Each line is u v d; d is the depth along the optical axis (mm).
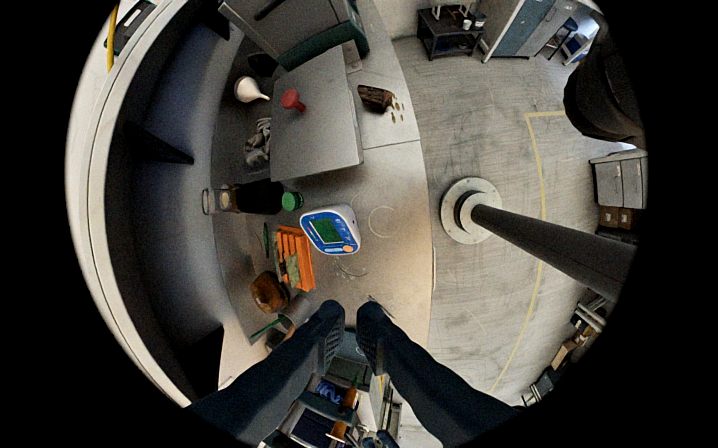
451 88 939
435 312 816
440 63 975
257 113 397
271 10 122
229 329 211
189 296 163
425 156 989
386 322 62
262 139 336
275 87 228
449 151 929
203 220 266
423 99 1017
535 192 646
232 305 243
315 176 290
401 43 1111
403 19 909
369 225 244
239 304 262
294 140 194
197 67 241
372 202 246
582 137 432
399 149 237
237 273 298
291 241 266
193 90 245
